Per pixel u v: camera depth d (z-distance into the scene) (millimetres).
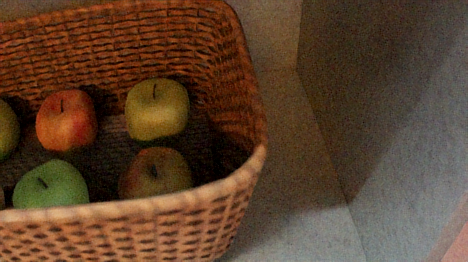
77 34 430
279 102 502
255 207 393
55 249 265
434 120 228
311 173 422
